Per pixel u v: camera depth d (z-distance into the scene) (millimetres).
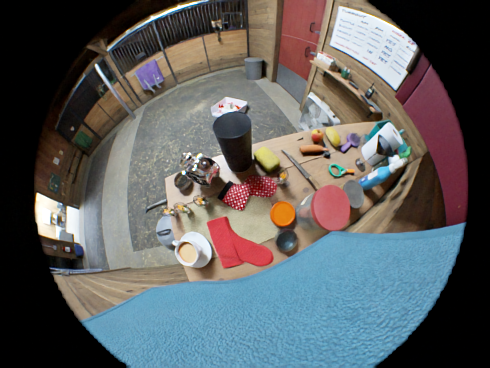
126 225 1236
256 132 1633
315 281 74
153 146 1651
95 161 1764
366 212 399
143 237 1198
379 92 474
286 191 437
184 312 64
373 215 318
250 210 415
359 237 94
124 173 1522
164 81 2000
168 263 1112
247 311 65
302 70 1294
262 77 2227
